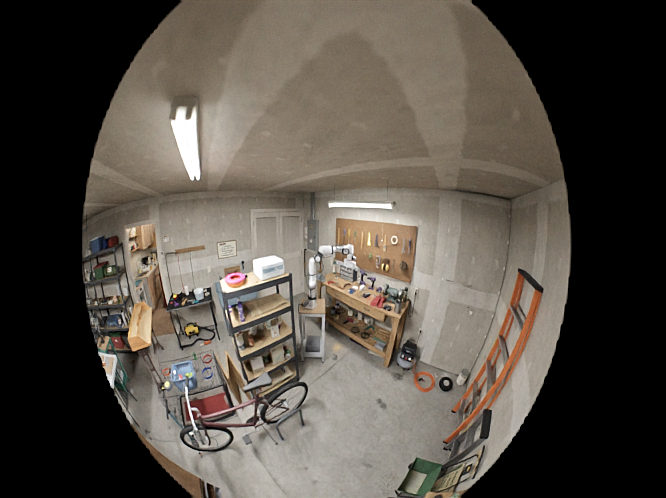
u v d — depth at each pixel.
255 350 1.397
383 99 0.448
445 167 0.965
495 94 0.132
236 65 0.252
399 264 2.388
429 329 1.948
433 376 1.667
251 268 3.312
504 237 1.030
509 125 0.176
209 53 0.161
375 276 2.781
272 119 0.611
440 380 1.497
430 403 1.266
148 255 2.767
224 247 2.789
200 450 0.412
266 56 0.257
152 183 0.894
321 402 1.588
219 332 2.498
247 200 3.057
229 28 0.121
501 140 0.293
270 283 1.453
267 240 3.548
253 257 3.311
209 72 0.227
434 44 0.145
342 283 2.943
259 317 1.429
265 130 0.707
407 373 1.880
